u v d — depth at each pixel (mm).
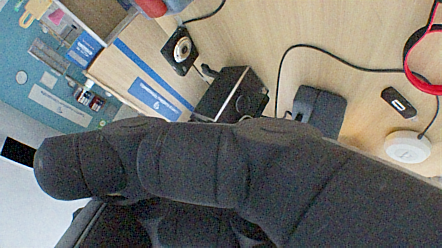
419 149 123
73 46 1075
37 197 1024
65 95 2636
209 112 273
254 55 248
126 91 1638
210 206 53
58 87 2456
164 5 156
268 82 298
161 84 1961
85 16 1210
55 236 836
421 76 82
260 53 235
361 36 111
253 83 285
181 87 2234
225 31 230
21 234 521
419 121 119
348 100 200
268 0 143
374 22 89
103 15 1359
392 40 88
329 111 197
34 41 1618
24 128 1671
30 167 1226
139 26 1456
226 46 266
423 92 92
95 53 1272
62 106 2629
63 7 819
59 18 874
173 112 2280
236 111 275
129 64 1550
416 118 116
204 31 257
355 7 92
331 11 112
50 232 825
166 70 1944
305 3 122
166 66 1922
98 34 1414
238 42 239
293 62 210
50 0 717
